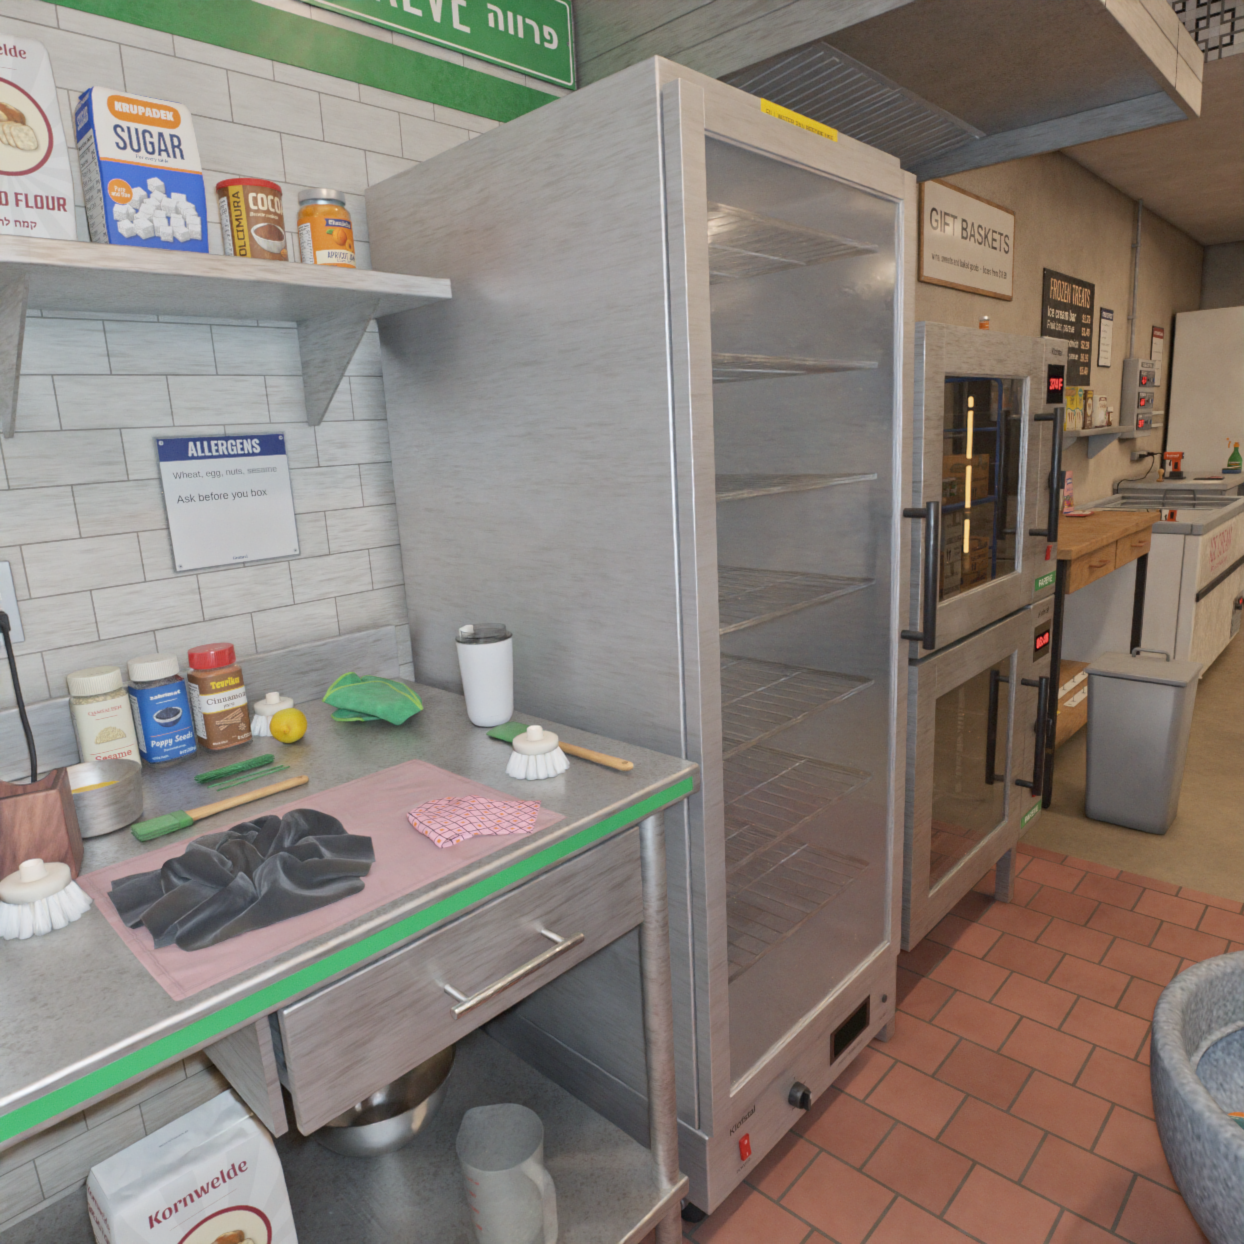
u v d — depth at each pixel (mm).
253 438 1365
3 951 740
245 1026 687
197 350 1291
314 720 1349
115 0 1153
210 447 1318
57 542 1186
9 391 1057
